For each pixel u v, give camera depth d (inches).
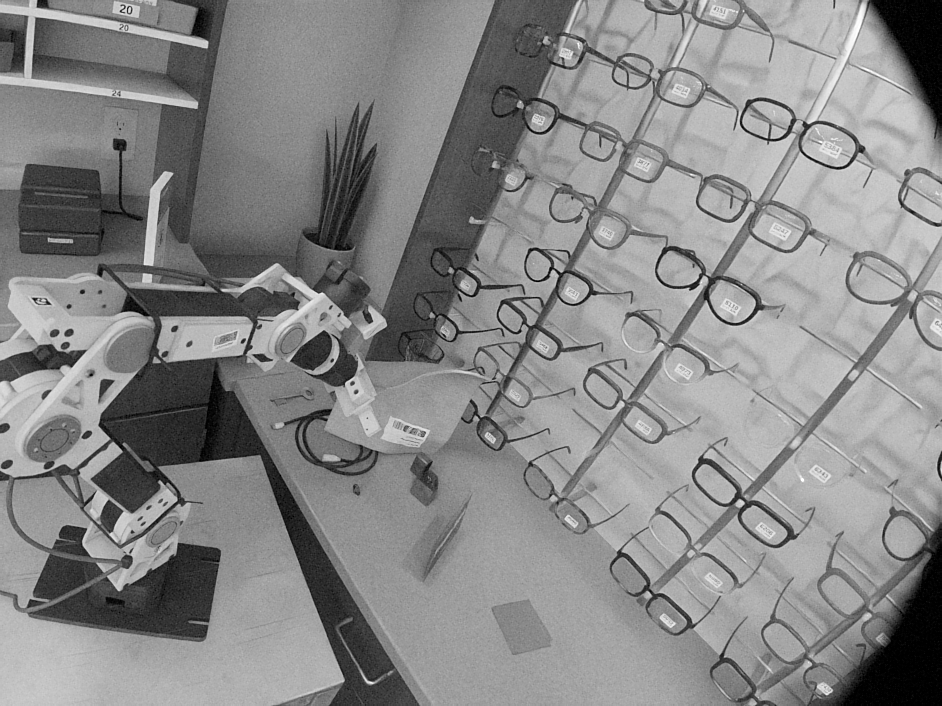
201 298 18.12
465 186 37.66
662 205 30.42
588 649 27.14
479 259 42.38
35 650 19.35
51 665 19.12
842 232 23.10
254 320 18.19
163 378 34.80
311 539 32.25
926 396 20.48
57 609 20.85
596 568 32.63
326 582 31.22
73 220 31.52
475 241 35.72
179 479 29.63
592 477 35.76
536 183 37.44
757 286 26.63
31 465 13.57
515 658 25.51
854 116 21.90
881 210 21.56
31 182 31.12
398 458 35.81
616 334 33.57
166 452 39.09
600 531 35.50
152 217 28.49
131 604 21.67
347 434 35.37
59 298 14.12
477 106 33.76
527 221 38.36
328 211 50.01
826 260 23.83
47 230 31.10
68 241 32.11
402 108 50.22
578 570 32.04
